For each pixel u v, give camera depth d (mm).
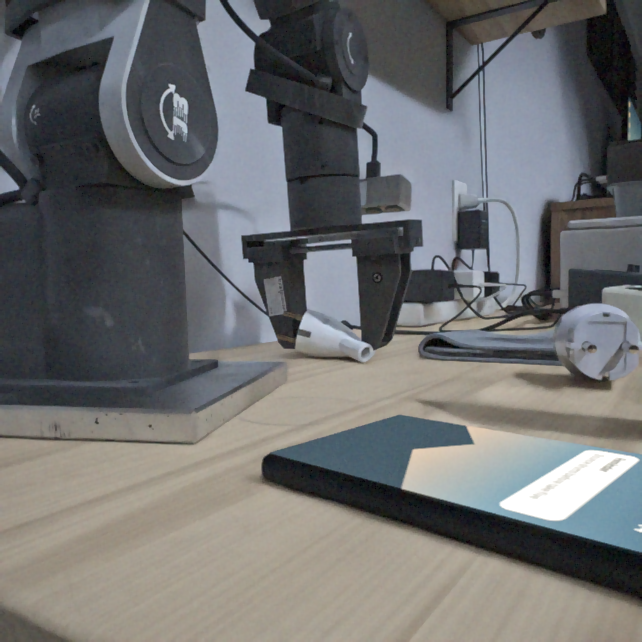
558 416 257
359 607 108
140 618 106
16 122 285
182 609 108
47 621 108
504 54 1352
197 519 150
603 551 113
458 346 470
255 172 622
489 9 1008
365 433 199
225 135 582
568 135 1968
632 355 313
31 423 232
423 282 771
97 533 143
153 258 275
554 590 113
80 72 272
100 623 104
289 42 425
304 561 126
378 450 179
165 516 153
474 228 1086
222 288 583
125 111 246
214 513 154
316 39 414
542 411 267
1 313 278
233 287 596
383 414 267
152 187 280
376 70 841
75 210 263
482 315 984
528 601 109
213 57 566
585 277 784
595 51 2209
